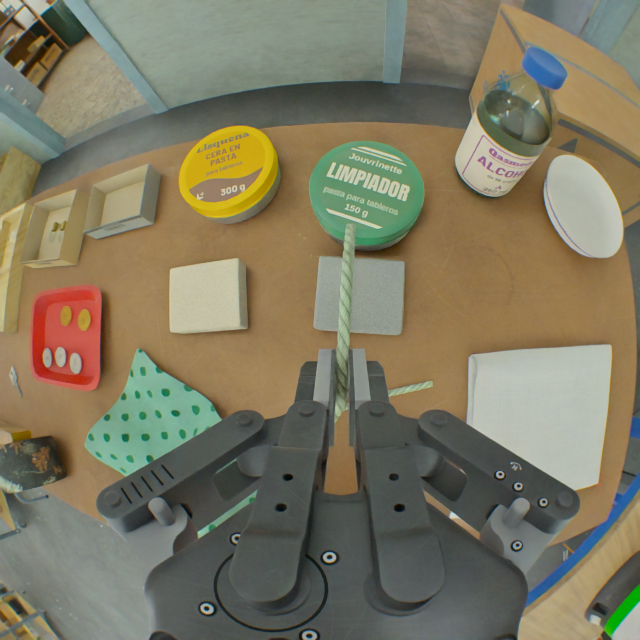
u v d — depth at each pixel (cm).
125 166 31.0
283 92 121.2
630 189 57.4
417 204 23.3
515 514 5.6
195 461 7.7
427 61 117.5
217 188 25.2
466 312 25.3
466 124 111.2
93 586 100.6
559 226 22.8
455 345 25.1
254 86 121.2
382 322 23.8
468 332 25.1
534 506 5.5
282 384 26.1
